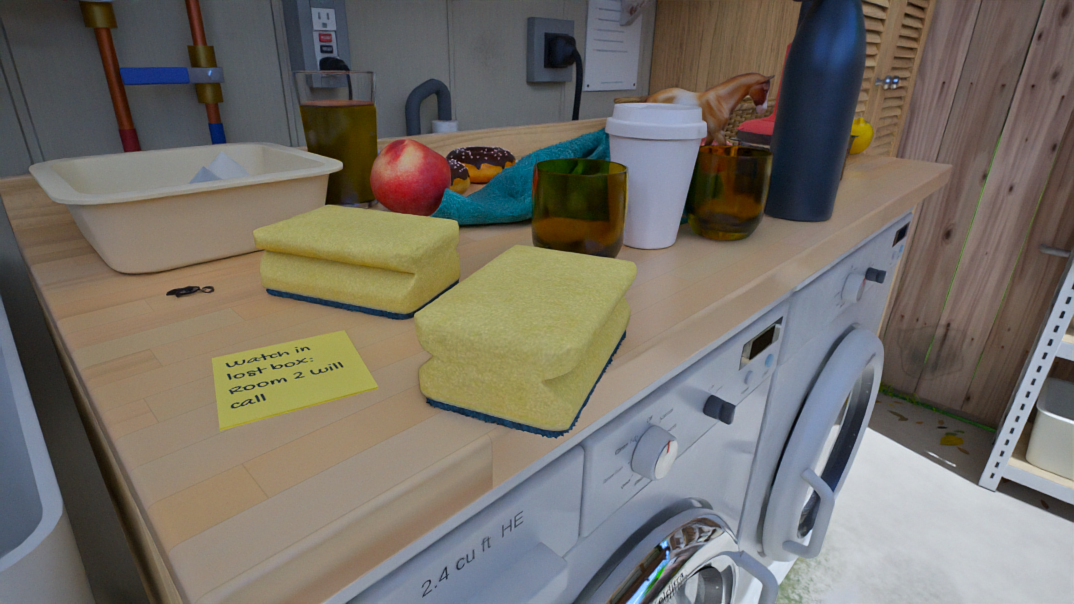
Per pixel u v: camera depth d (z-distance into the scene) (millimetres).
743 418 666
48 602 256
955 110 1631
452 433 263
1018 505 1479
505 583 363
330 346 336
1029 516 1442
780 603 1201
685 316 388
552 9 1129
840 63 558
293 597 203
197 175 482
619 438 436
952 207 1700
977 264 1695
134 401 281
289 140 832
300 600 206
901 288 1860
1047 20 1443
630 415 441
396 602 301
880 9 1279
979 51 1556
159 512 214
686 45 1337
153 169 570
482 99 1068
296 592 204
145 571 467
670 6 1339
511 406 260
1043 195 1544
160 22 678
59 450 731
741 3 1223
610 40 1274
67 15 615
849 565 1295
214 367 311
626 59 1334
